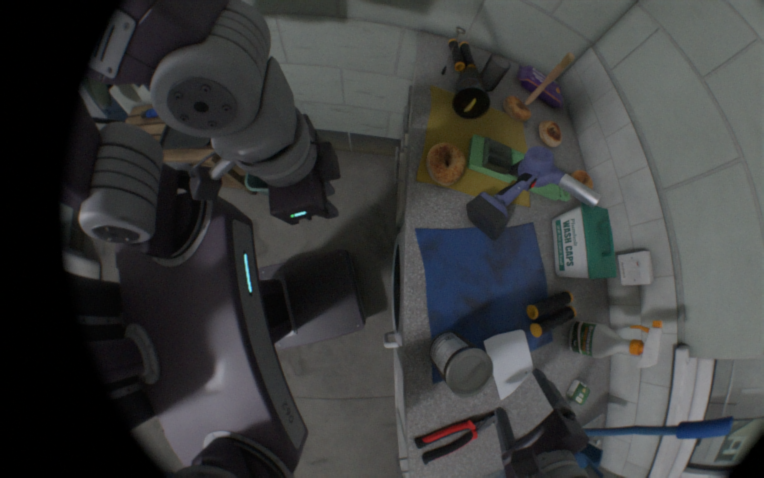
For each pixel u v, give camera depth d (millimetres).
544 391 253
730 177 254
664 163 418
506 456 192
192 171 111
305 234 1102
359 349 1025
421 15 553
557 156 628
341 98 879
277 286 736
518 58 711
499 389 364
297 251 1062
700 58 273
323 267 887
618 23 486
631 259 466
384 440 884
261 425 144
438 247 414
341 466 735
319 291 851
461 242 433
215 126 81
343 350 995
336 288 881
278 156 143
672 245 389
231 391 145
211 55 52
